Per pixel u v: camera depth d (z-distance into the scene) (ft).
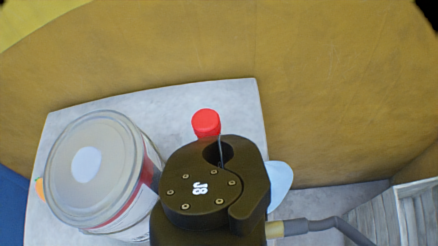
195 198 0.403
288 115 1.980
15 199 3.104
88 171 0.837
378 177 3.664
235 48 1.309
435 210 2.123
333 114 1.931
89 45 1.178
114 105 1.595
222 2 0.997
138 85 1.589
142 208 0.904
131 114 1.540
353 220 3.241
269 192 0.404
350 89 1.587
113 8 0.964
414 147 2.482
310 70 1.449
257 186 0.407
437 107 1.559
